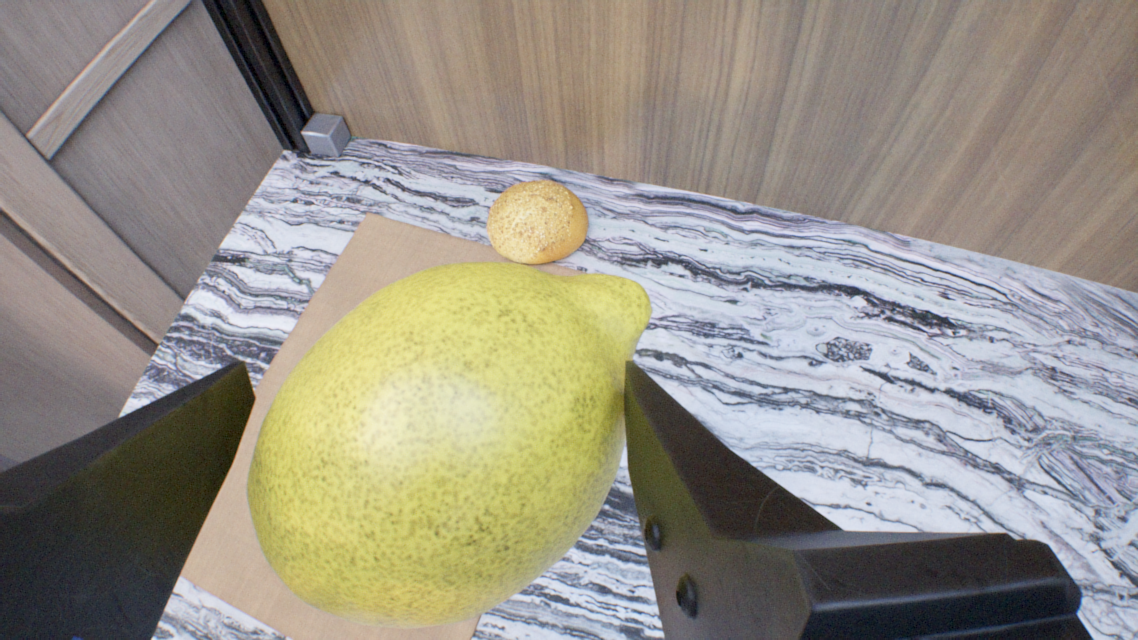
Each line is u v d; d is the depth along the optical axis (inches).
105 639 3.32
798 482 14.62
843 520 14.08
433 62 17.46
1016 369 15.74
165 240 27.38
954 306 16.84
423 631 13.15
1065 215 15.37
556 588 13.68
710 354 16.47
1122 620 12.19
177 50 25.33
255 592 13.63
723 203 19.04
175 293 28.14
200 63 26.90
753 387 15.93
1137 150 12.82
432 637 13.08
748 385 15.97
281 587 13.69
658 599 3.93
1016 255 17.29
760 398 15.77
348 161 20.75
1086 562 13.00
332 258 18.67
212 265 18.80
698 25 14.21
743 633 2.45
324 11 16.69
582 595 13.58
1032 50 11.90
